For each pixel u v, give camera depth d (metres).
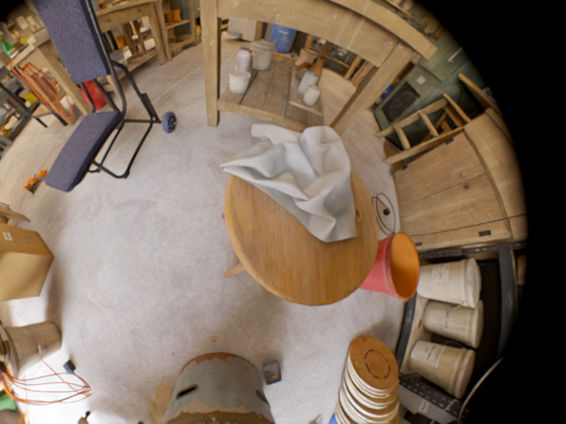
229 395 0.299
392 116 0.792
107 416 0.422
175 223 0.688
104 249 0.653
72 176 0.425
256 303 0.614
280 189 0.198
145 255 0.653
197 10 0.862
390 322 0.566
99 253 0.648
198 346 0.566
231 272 0.520
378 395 0.281
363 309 0.596
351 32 0.161
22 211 0.699
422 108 0.463
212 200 0.716
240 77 0.552
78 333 0.543
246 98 0.652
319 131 0.200
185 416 0.230
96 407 0.431
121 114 0.506
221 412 0.236
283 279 0.188
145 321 0.584
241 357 0.533
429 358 0.278
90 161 0.471
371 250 0.198
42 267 0.559
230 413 0.233
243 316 0.601
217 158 0.775
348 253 0.196
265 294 0.623
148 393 0.491
